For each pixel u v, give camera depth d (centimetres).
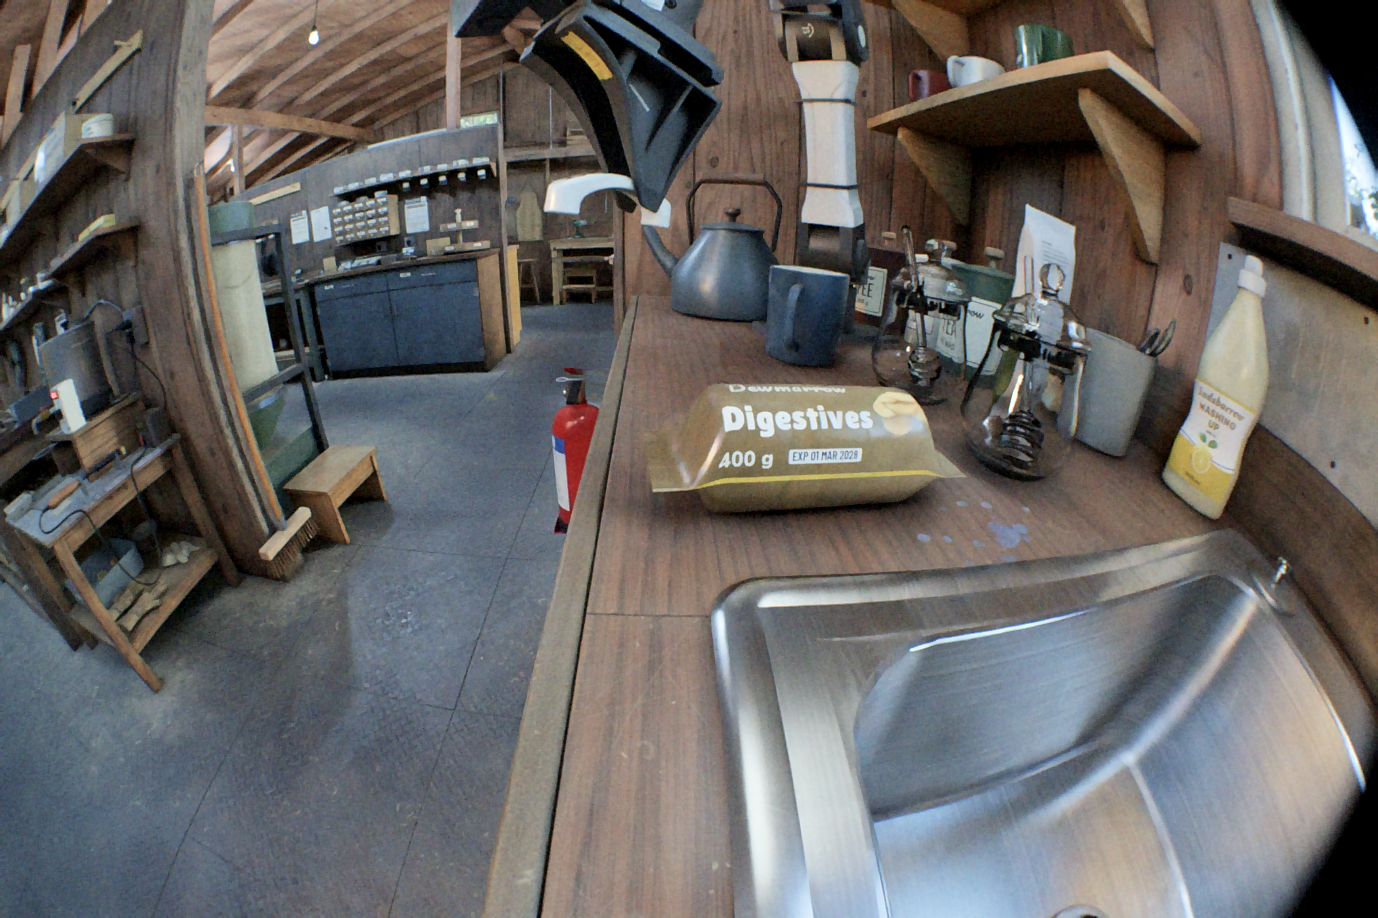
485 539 162.7
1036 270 24.9
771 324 43.5
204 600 121.3
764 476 18.8
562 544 160.9
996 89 28.6
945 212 67.8
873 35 55.0
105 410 80.7
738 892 7.6
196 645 103.3
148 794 54.8
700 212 77.7
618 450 27.4
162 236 75.1
